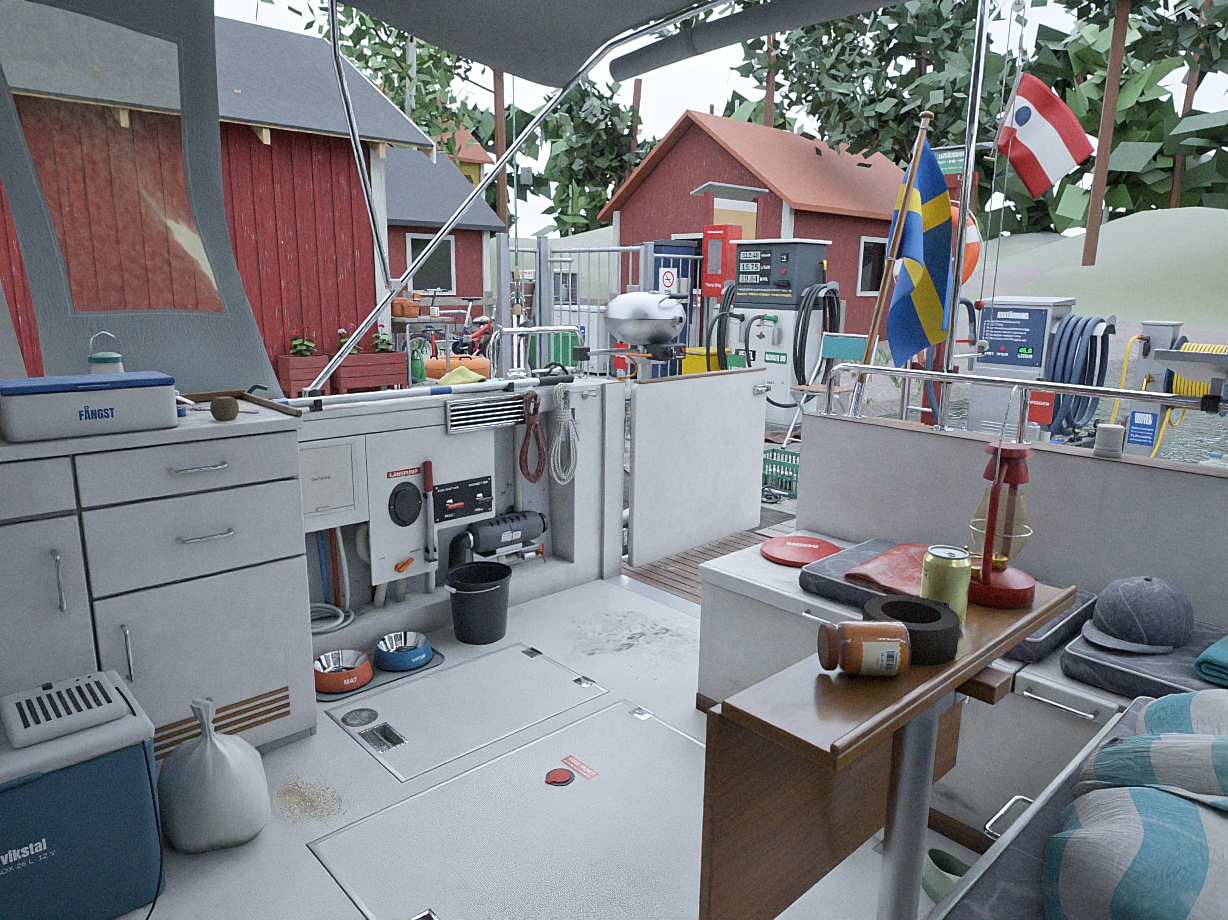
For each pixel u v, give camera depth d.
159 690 1.868
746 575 2.151
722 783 1.025
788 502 4.547
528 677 2.505
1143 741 1.164
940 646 1.081
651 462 3.348
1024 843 1.044
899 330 2.710
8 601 1.643
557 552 3.297
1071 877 0.891
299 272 6.201
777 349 6.614
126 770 1.504
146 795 1.538
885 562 1.962
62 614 1.711
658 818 1.858
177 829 1.699
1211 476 1.767
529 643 2.739
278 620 2.033
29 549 1.653
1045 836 1.056
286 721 2.091
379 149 6.206
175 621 1.867
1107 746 1.111
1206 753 1.016
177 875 1.660
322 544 2.637
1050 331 5.160
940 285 2.663
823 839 1.235
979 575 1.307
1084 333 4.989
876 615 1.121
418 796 1.922
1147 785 0.990
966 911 0.929
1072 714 1.530
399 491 2.859
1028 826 1.083
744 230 7.932
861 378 2.462
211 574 1.924
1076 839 0.909
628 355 3.273
